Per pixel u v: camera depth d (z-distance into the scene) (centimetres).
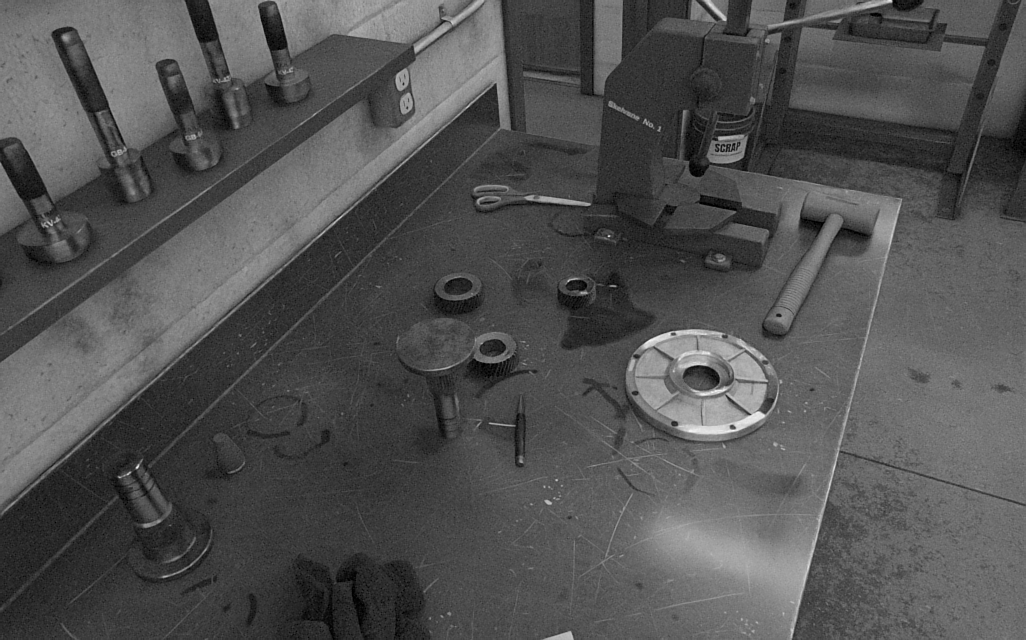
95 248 72.9
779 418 99.3
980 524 186.5
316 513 92.3
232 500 94.4
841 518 189.8
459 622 81.1
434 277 125.4
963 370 224.2
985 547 181.8
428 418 102.7
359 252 128.4
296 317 118.0
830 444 95.7
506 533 88.8
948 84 315.6
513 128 168.4
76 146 80.7
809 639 167.9
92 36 79.3
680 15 261.3
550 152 153.5
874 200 134.7
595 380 106.1
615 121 121.9
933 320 240.6
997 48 262.4
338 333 116.4
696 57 110.1
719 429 96.5
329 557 87.8
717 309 115.7
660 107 117.2
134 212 77.3
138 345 94.1
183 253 96.7
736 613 80.1
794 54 297.6
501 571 85.2
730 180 130.5
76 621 83.6
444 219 137.8
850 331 110.6
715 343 108.7
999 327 236.6
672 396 100.8
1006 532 184.5
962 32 302.4
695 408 99.9
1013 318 239.2
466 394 105.5
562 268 125.3
